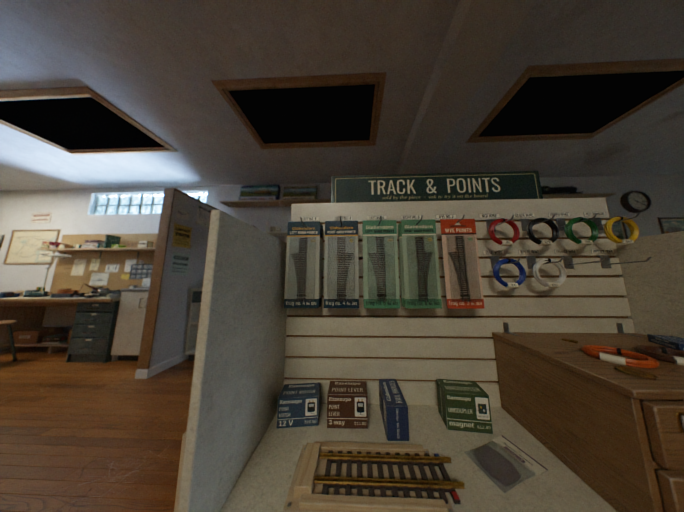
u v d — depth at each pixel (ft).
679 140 6.440
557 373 1.380
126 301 7.061
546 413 1.463
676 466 0.918
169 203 6.495
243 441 1.321
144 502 2.539
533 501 1.123
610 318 2.035
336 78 4.343
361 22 3.418
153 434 3.639
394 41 3.697
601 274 2.087
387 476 1.234
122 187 9.627
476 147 6.747
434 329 2.071
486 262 2.157
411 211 2.285
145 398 4.725
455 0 3.151
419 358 2.060
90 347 6.780
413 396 1.979
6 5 3.187
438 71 3.947
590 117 5.478
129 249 8.476
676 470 0.953
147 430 3.737
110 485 2.748
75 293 7.453
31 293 7.352
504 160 7.512
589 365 1.266
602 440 1.131
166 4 3.183
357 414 1.681
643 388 1.006
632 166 7.961
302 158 7.333
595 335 1.903
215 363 1.066
